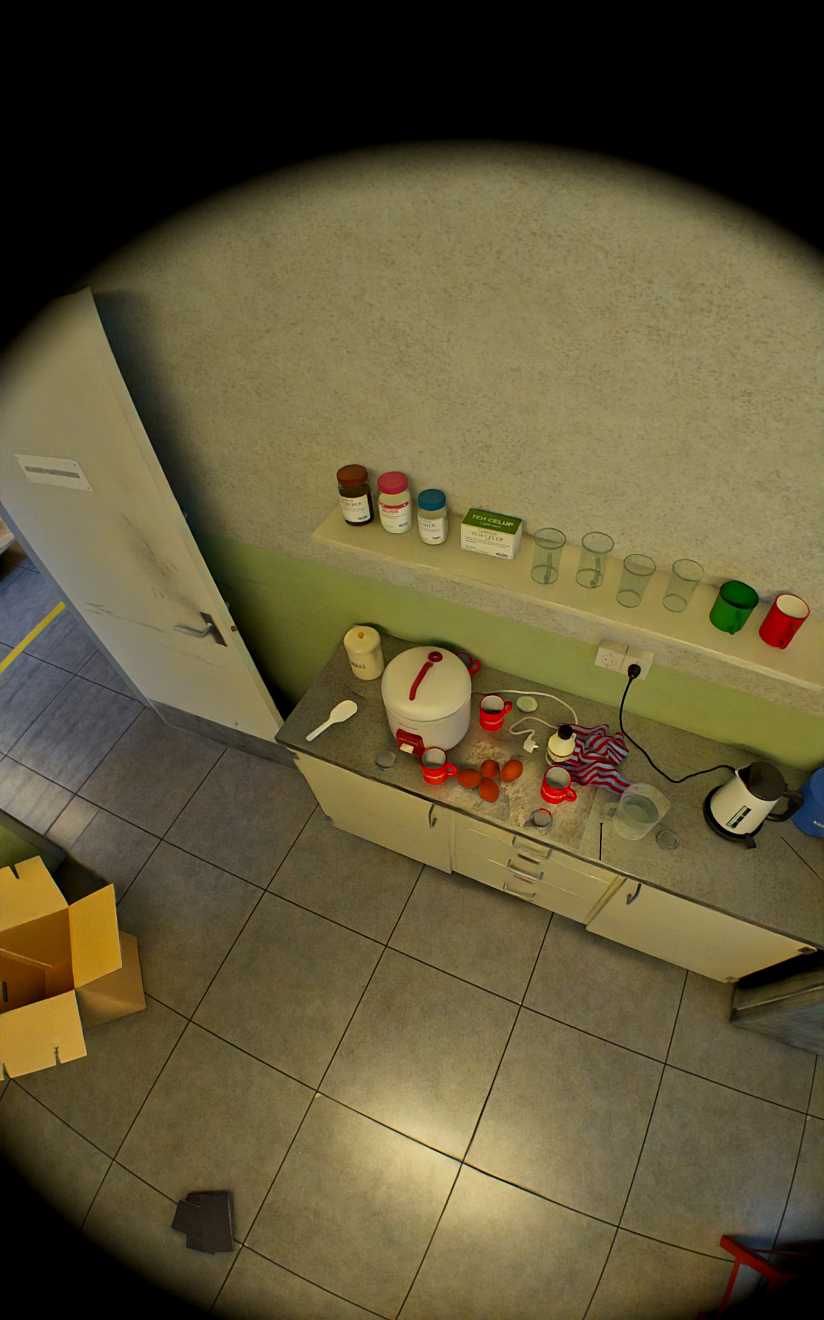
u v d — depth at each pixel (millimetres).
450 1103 1916
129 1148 1796
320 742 1725
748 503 1086
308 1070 1969
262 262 1025
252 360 1247
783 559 1151
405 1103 1915
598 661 1596
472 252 892
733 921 1542
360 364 1164
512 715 1778
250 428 1431
